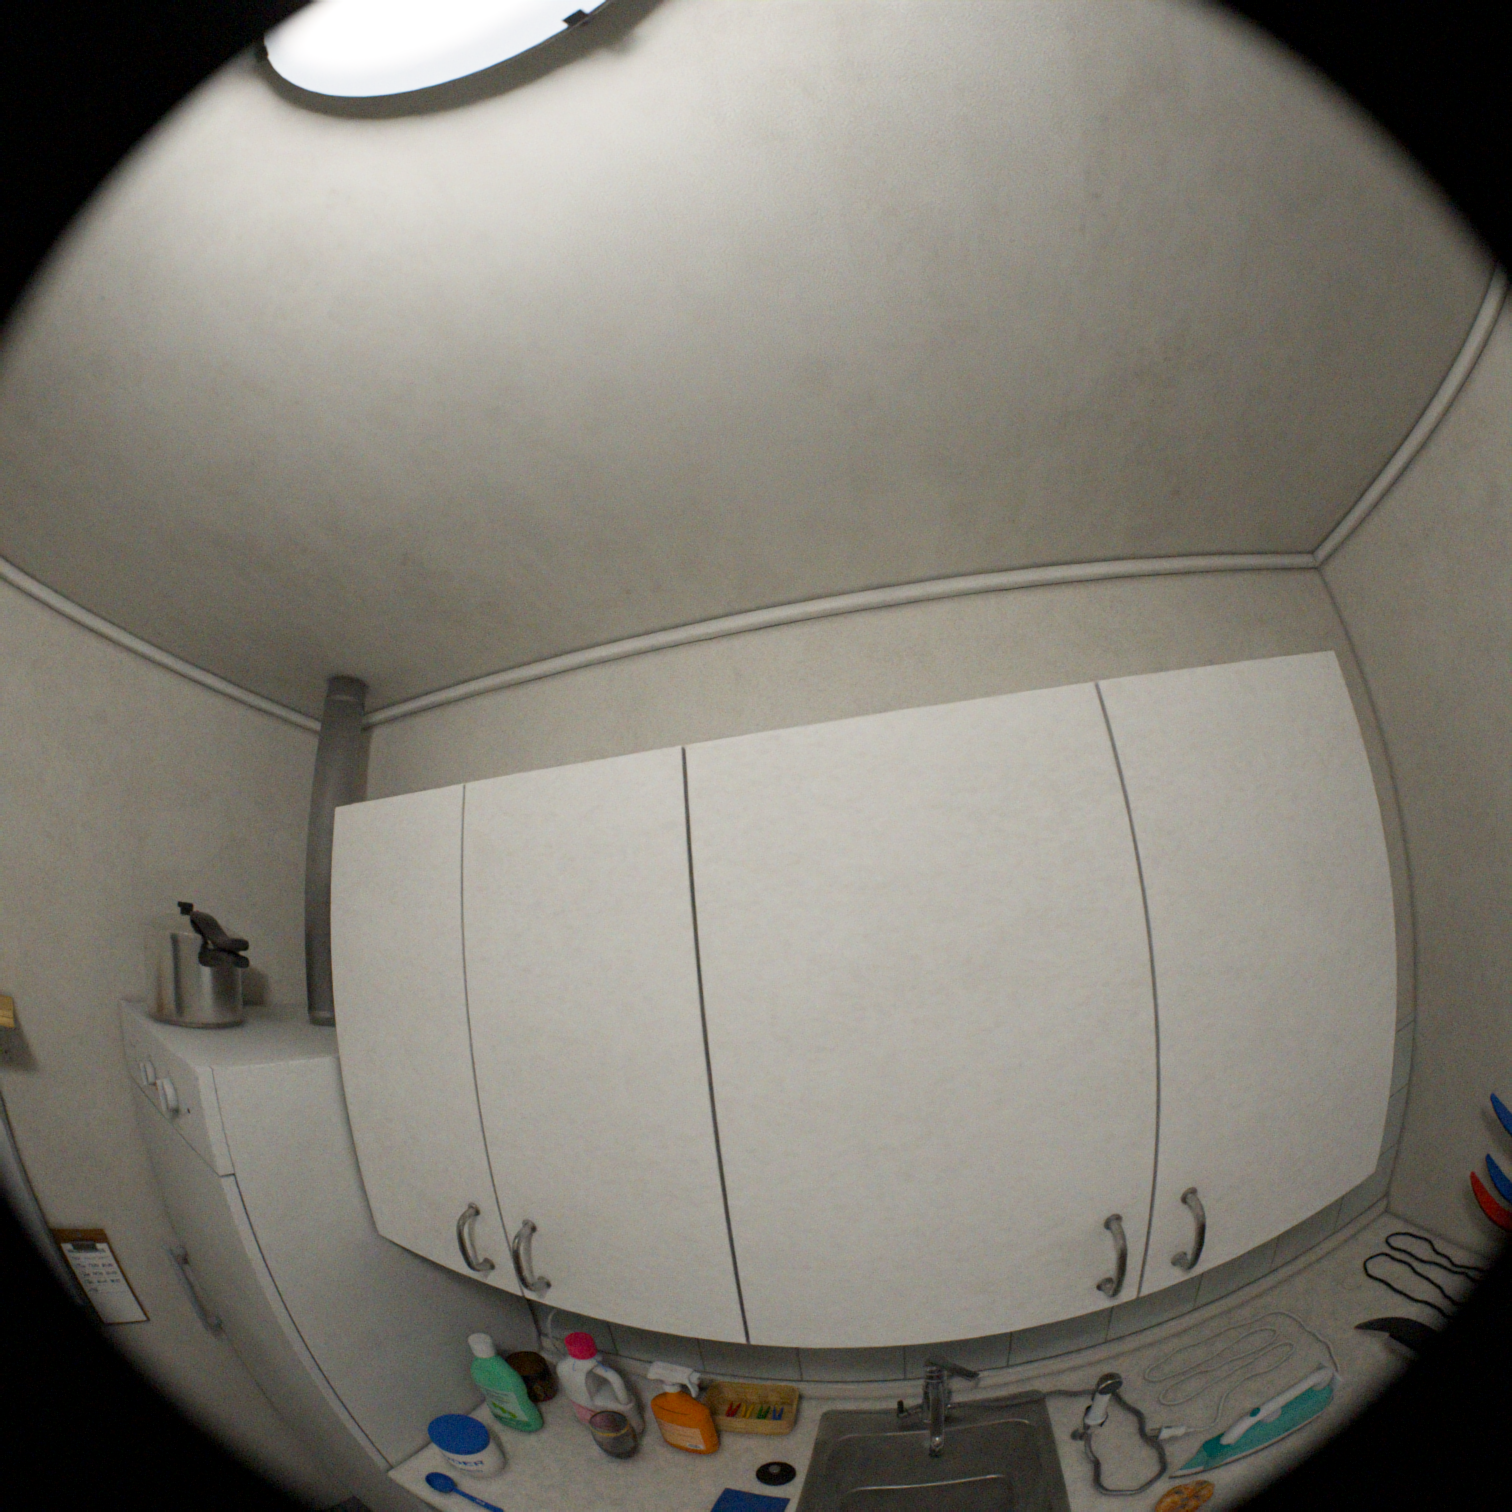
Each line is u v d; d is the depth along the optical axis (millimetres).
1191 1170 337
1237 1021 374
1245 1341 269
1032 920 458
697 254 351
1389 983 312
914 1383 516
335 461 472
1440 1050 352
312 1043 609
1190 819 443
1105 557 856
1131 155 189
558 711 1050
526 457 565
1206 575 835
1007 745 507
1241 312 319
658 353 459
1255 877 408
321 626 785
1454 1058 300
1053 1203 368
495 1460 235
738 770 559
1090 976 430
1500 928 264
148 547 424
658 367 476
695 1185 447
